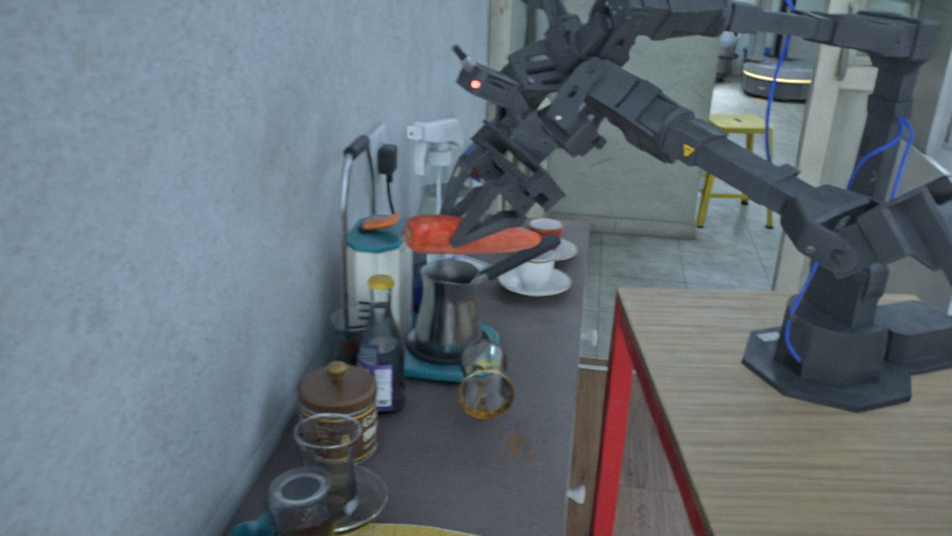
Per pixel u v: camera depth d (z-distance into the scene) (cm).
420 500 84.6
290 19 86.3
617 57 85.2
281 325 91.8
